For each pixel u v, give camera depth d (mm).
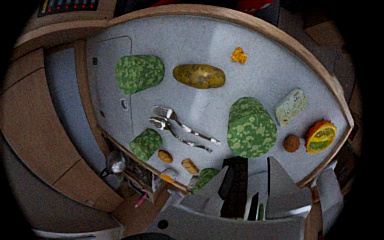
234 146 142
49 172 211
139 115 332
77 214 302
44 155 192
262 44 109
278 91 133
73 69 347
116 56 253
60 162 300
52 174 231
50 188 194
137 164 714
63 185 302
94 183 611
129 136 440
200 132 258
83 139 595
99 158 818
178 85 222
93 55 302
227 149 246
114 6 158
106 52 262
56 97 301
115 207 1034
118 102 356
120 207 1099
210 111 219
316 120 95
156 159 427
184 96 229
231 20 104
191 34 154
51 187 211
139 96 290
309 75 78
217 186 64
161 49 193
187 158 326
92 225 358
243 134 127
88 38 266
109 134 572
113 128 494
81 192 463
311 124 107
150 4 117
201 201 54
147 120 325
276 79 125
